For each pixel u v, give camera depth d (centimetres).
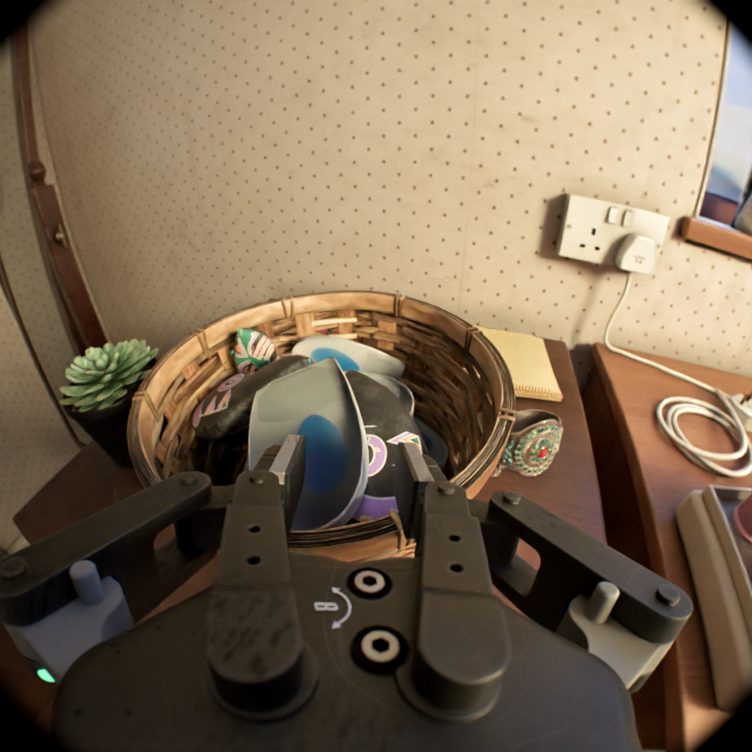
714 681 10.1
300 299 30.6
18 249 45.8
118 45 40.8
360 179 47.2
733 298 35.1
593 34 25.1
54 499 24.1
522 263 46.4
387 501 15.5
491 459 14.7
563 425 33.3
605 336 43.1
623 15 22.1
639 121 29.2
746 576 11.9
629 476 30.3
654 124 28.5
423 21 30.9
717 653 11.0
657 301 41.0
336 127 43.3
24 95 27.1
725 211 41.9
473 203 44.0
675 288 38.8
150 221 65.0
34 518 21.9
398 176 45.2
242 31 36.6
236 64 40.4
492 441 15.6
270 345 26.8
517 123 35.6
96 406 25.0
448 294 53.5
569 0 23.5
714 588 13.7
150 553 5.8
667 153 29.8
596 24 24.2
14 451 69.5
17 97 26.8
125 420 24.8
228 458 29.0
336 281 59.0
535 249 44.5
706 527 16.8
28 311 55.9
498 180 40.9
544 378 38.6
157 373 20.6
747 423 27.7
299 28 35.0
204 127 48.5
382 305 30.6
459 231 47.0
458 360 27.2
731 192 35.6
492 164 39.9
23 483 72.2
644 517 23.3
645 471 26.0
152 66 42.8
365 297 30.7
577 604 5.3
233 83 42.5
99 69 44.7
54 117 54.9
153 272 74.1
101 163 59.6
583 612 5.1
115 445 25.5
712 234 31.0
